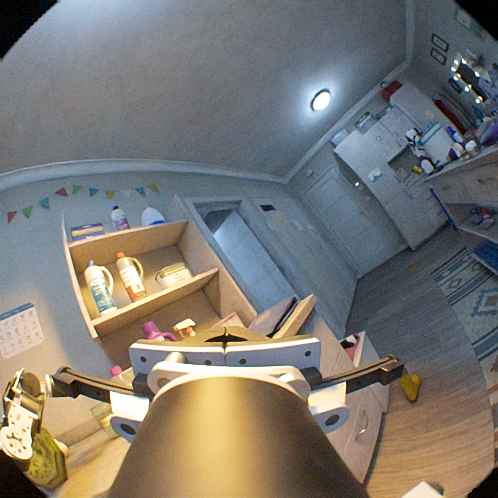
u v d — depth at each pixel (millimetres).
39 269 536
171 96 1016
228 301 1052
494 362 283
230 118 1582
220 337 115
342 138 2541
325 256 2858
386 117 2022
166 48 631
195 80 1000
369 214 2985
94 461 135
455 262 1200
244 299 977
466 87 761
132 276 706
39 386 141
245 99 1444
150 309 803
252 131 1942
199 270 1137
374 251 3099
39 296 488
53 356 418
